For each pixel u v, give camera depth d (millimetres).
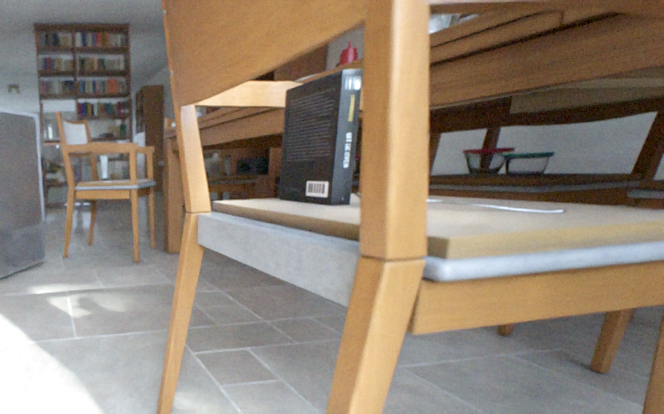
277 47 356
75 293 1605
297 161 637
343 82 530
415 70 276
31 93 9684
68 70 5320
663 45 435
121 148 1981
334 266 378
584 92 954
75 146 2086
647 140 1040
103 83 5436
